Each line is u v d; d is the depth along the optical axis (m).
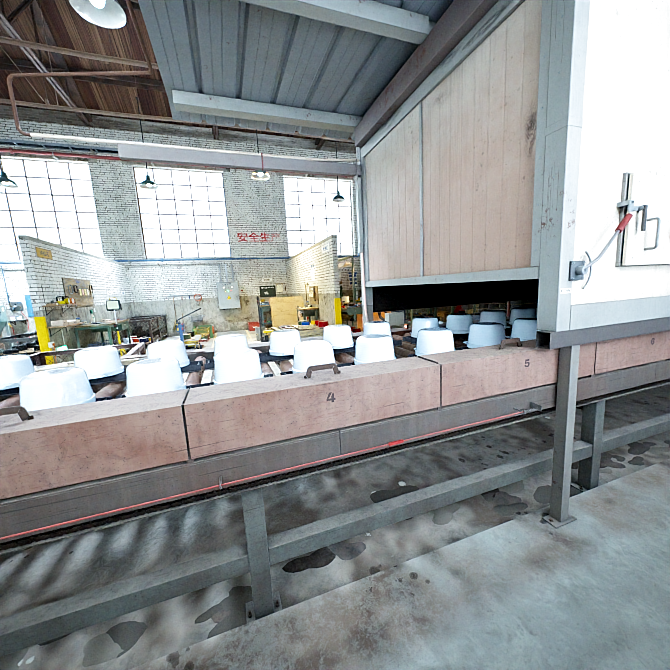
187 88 2.536
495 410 1.489
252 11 1.841
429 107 2.150
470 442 2.662
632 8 1.364
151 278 9.864
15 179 8.606
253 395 1.080
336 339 2.238
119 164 9.212
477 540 1.584
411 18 1.892
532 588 1.325
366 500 2.010
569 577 1.364
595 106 1.365
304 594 1.412
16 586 1.528
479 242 1.854
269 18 1.895
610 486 1.933
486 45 1.673
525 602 1.269
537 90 1.441
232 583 1.481
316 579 1.482
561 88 1.319
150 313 9.976
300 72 2.399
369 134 2.867
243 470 1.108
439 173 2.122
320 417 1.176
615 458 2.323
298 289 9.686
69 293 5.994
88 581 1.534
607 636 1.135
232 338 2.001
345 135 3.360
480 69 1.724
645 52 1.426
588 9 1.267
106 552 1.705
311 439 1.182
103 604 1.086
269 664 1.104
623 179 1.479
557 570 1.400
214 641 1.186
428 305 3.705
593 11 1.293
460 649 1.119
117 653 1.214
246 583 1.476
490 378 1.443
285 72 2.392
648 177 1.488
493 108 1.671
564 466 1.610
